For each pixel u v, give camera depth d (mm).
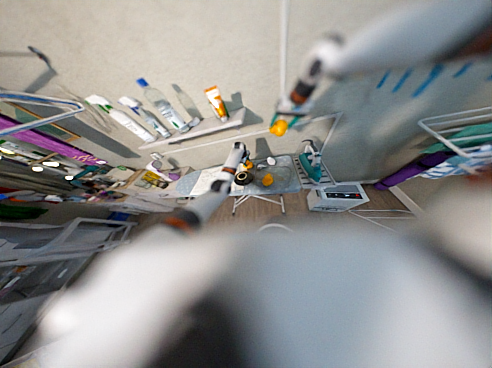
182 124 532
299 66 438
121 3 335
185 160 1072
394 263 53
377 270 53
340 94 516
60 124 760
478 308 63
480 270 69
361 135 711
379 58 159
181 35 384
